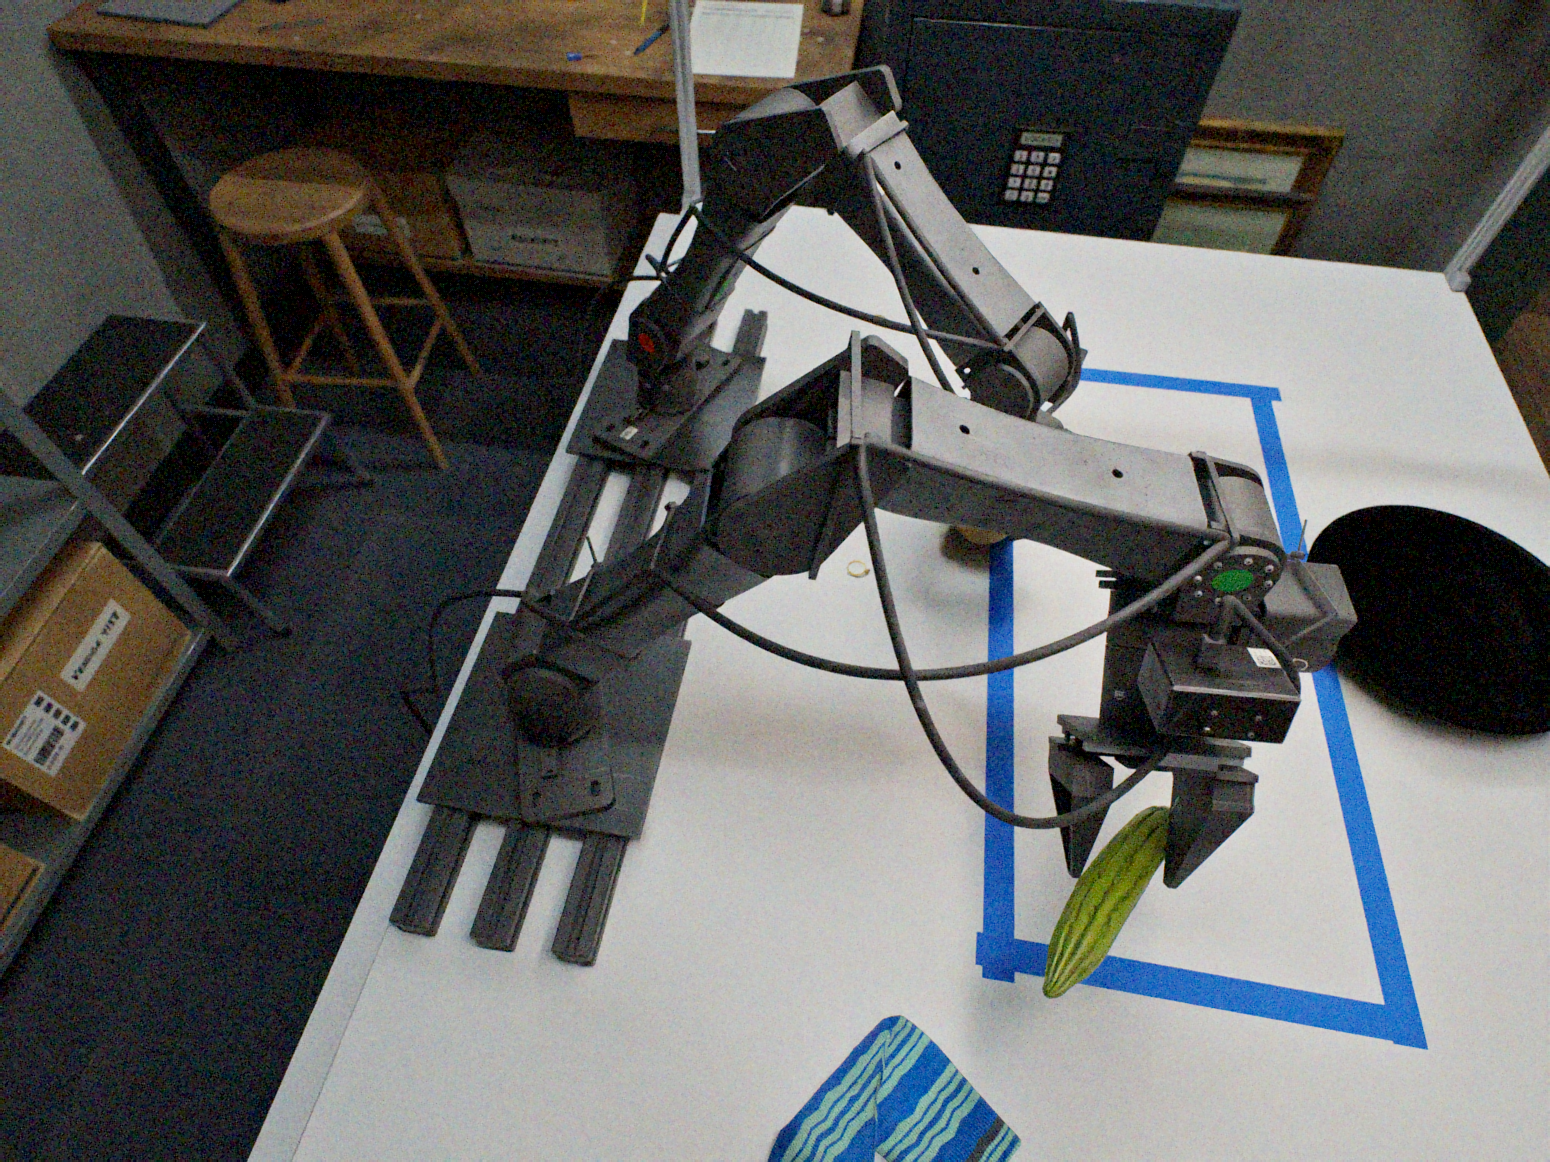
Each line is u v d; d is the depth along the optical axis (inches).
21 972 58.89
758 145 24.38
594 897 26.72
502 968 26.63
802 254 47.86
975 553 36.02
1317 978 26.68
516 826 27.98
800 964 26.78
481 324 98.40
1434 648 33.52
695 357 39.62
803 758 30.70
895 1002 26.18
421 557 79.38
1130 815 29.61
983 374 24.85
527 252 88.90
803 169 23.95
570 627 23.00
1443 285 46.76
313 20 64.58
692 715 31.63
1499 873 28.58
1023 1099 24.76
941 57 59.63
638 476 36.72
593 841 27.72
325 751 68.34
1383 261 89.63
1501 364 96.00
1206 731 18.18
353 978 26.54
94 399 65.08
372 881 28.23
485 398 91.46
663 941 27.13
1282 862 28.73
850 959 26.87
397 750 68.44
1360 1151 24.11
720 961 26.81
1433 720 31.78
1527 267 78.79
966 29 58.02
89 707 60.73
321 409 90.30
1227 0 55.58
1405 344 43.93
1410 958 27.03
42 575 58.65
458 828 27.92
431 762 29.00
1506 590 34.16
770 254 47.83
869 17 78.30
